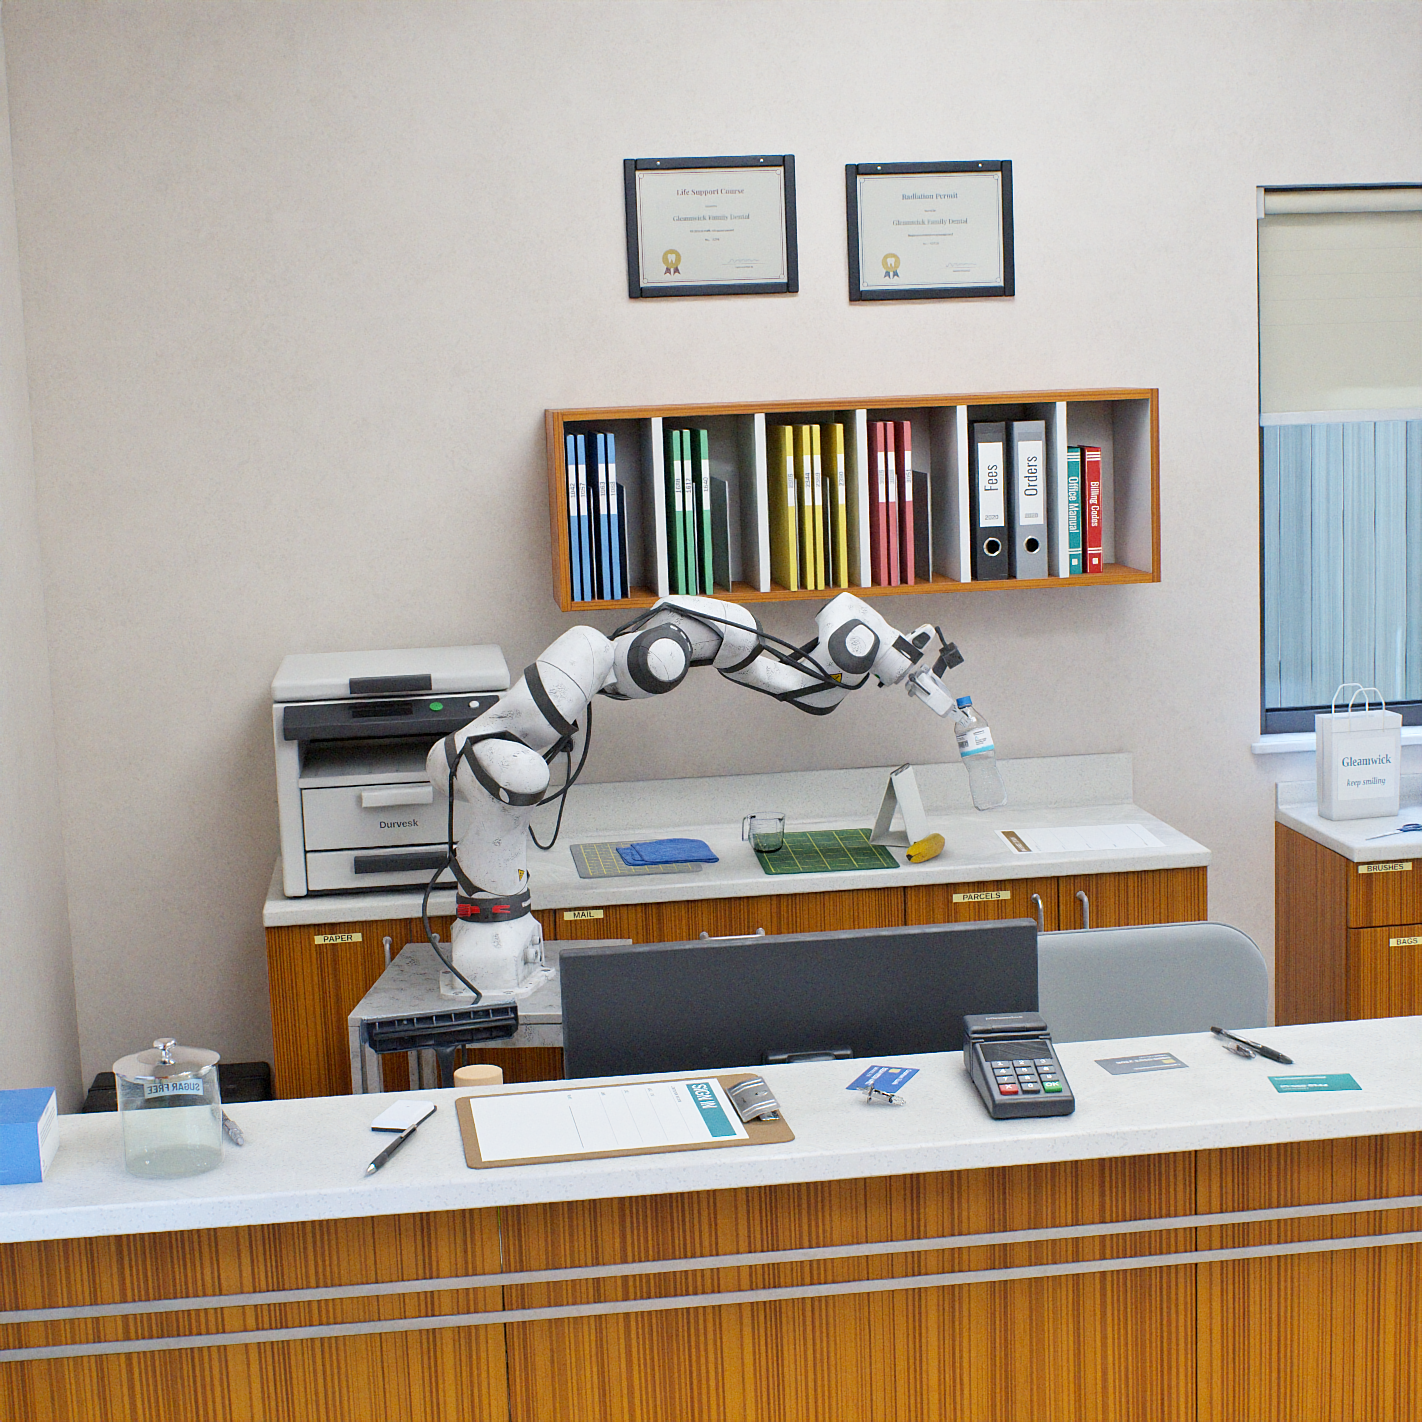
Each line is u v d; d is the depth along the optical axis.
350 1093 4.192
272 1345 2.405
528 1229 2.422
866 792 4.711
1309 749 4.811
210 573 4.508
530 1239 2.424
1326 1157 2.523
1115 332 4.664
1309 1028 2.656
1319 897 4.620
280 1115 2.483
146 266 4.415
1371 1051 2.561
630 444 4.569
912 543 4.417
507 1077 4.224
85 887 4.560
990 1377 2.509
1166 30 4.594
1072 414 4.670
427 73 4.431
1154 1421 2.540
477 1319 2.426
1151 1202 2.504
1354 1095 2.416
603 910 4.204
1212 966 3.247
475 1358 2.434
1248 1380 2.548
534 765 3.739
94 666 4.505
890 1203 2.468
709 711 4.667
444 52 4.429
